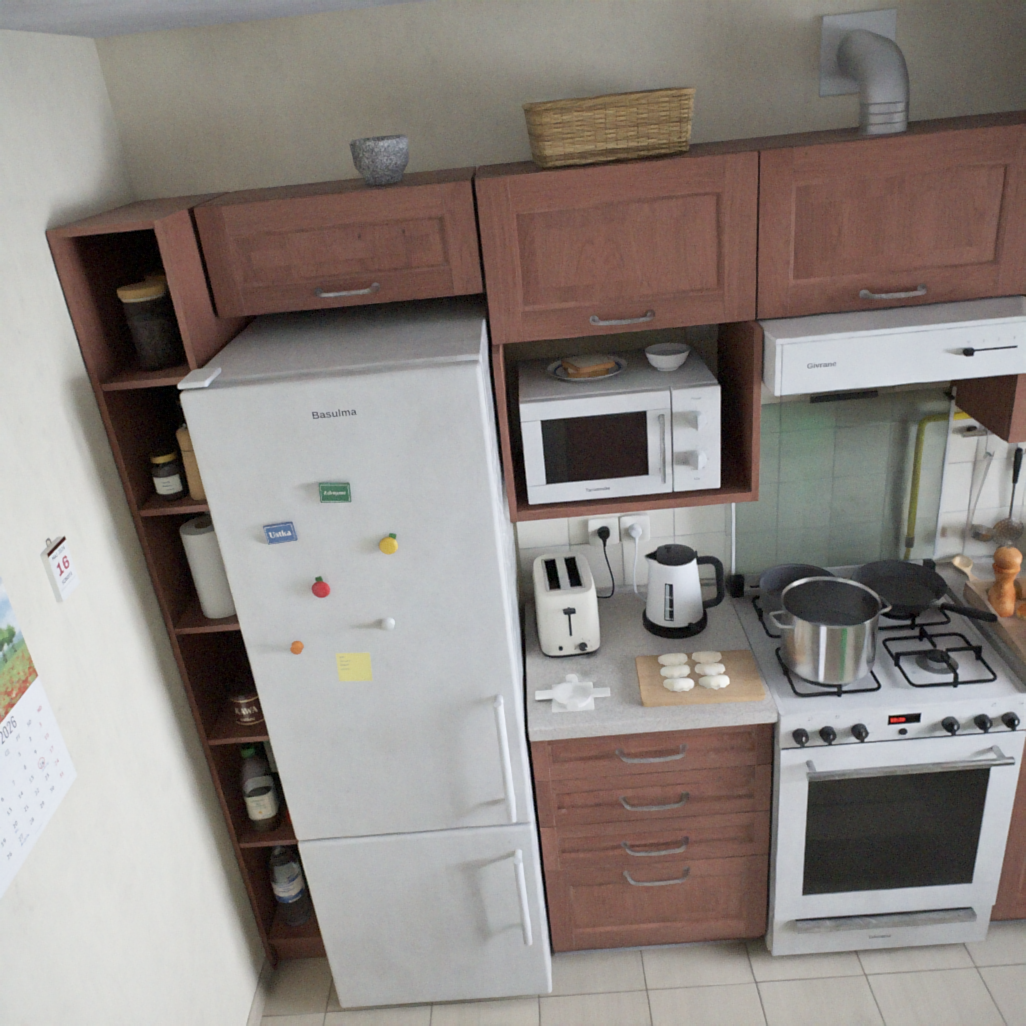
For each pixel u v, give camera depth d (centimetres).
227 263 200.8
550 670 241.4
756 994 251.2
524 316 206.1
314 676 206.5
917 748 223.1
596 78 215.5
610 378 219.1
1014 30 211.6
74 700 177.9
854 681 228.6
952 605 237.8
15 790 155.9
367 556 193.4
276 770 272.7
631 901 250.3
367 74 214.9
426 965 247.2
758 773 231.1
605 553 265.6
